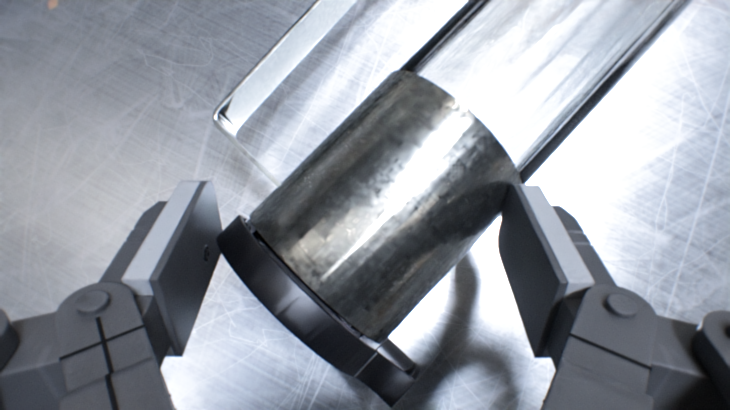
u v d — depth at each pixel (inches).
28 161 6.40
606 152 6.37
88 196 6.34
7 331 2.93
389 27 6.59
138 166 6.38
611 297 3.18
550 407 2.35
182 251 3.84
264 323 6.13
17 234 6.29
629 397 2.40
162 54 6.57
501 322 6.12
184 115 6.46
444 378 6.04
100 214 6.31
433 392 6.02
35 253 6.26
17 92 6.52
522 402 6.00
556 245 3.78
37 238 6.28
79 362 2.73
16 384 2.94
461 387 6.03
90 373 2.67
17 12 6.66
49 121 6.47
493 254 6.22
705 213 6.26
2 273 6.23
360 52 6.55
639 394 2.43
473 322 6.12
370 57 6.54
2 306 6.18
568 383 2.46
